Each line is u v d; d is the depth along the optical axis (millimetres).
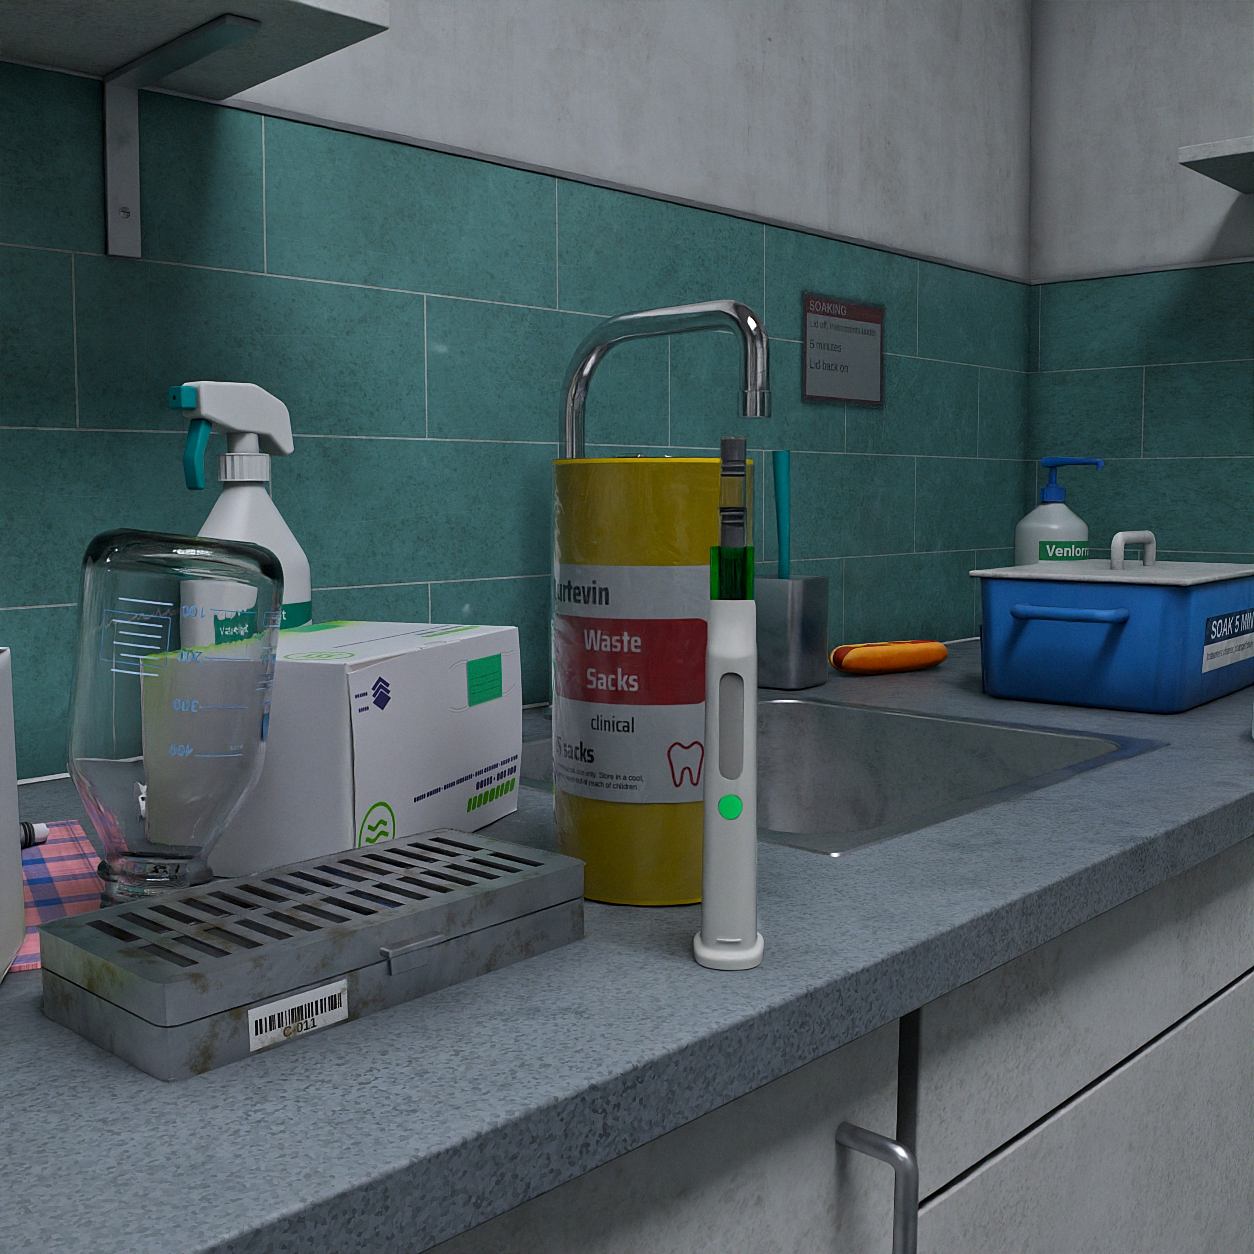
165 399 961
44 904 627
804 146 1475
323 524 1064
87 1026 475
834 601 1561
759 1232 550
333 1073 450
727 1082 495
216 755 562
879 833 764
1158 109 1701
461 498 1160
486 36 1151
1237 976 936
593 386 1263
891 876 683
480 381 1166
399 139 1085
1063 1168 755
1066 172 1796
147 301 945
